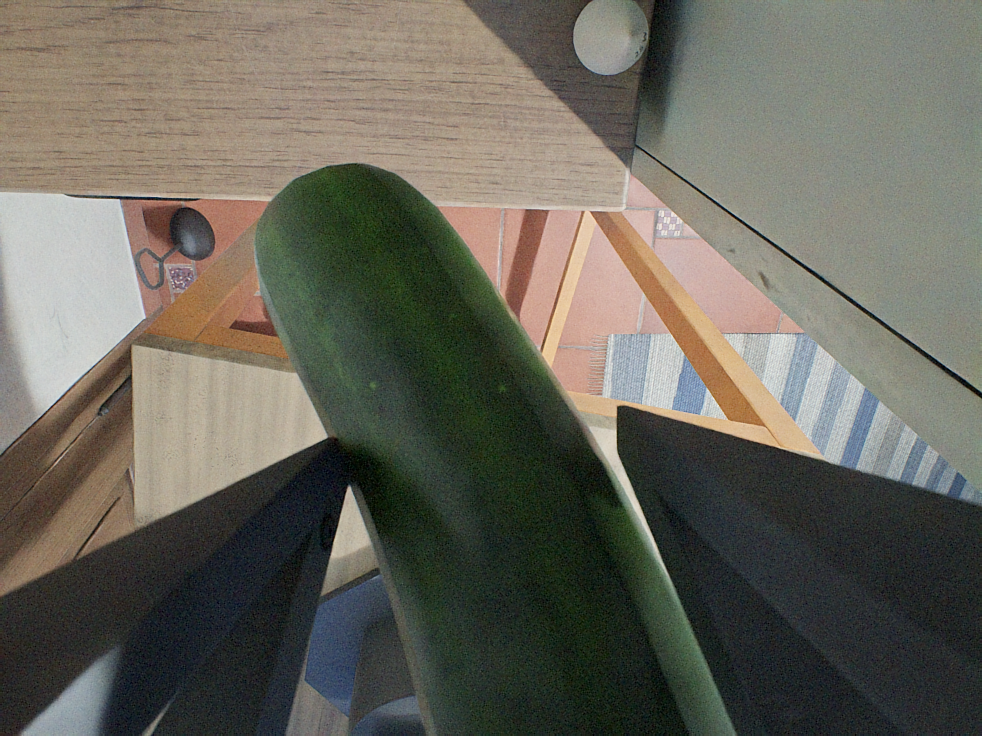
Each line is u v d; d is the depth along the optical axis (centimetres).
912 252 18.1
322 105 37.3
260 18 35.2
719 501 7.4
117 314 120.7
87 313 110.9
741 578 8.6
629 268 87.5
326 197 11.3
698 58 34.7
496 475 9.7
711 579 8.6
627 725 8.3
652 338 145.5
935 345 17.2
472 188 39.8
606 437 43.8
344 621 49.7
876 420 157.9
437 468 9.9
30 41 35.3
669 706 8.5
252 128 37.8
